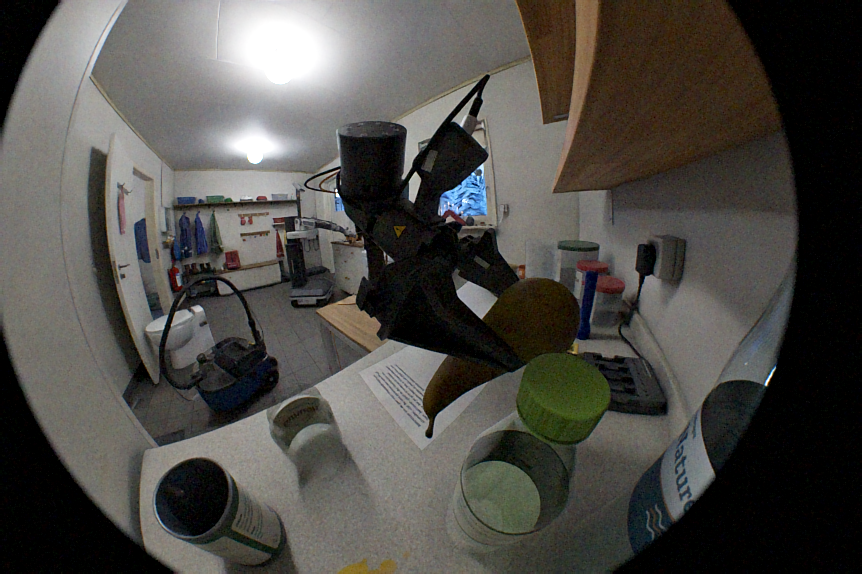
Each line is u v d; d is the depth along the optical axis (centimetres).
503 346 8.1
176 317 103.2
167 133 127.2
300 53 97.3
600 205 54.7
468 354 9.1
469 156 11.2
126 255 76.9
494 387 22.7
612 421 9.9
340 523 6.6
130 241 88.5
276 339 158.1
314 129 218.4
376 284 9.4
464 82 143.5
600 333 25.9
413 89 157.5
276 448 13.8
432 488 10.2
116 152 57.8
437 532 5.7
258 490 8.0
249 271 292.1
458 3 67.3
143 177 127.7
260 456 12.1
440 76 138.0
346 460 13.7
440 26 85.6
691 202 9.7
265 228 346.8
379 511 8.1
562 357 5.4
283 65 88.7
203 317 121.8
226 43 68.5
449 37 94.5
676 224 13.2
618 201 37.2
